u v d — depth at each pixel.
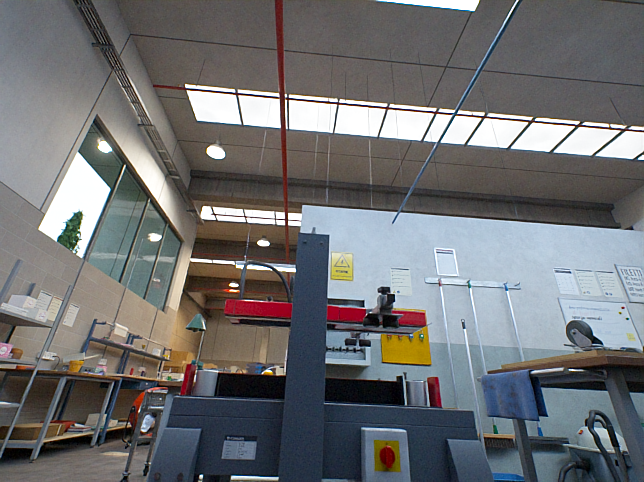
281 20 4.248
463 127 7.128
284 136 6.115
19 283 3.678
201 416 0.905
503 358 2.930
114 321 5.601
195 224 9.382
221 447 0.875
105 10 4.814
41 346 4.060
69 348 4.560
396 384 1.136
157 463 0.809
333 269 3.189
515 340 3.014
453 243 3.436
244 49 5.637
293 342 0.956
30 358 3.908
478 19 5.048
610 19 4.981
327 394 1.104
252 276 16.246
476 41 5.351
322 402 0.890
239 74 6.077
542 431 2.686
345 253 3.278
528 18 5.009
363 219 3.484
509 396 1.316
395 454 0.852
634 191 8.737
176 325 15.281
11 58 3.395
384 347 2.873
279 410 0.926
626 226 8.881
